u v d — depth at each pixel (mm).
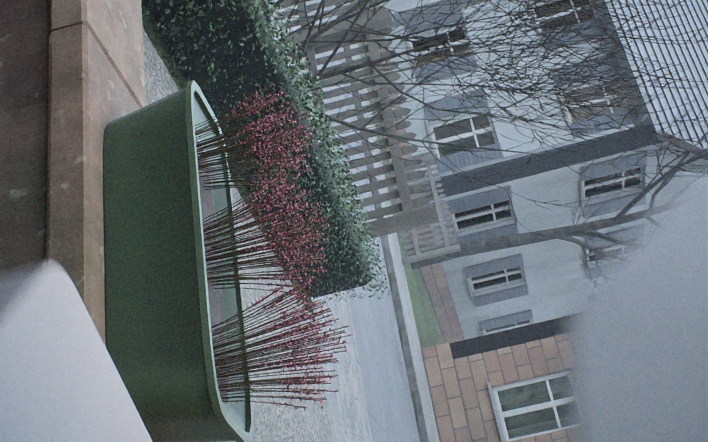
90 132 1447
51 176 1408
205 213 1488
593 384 55
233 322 1350
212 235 1433
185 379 1251
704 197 77
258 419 5019
